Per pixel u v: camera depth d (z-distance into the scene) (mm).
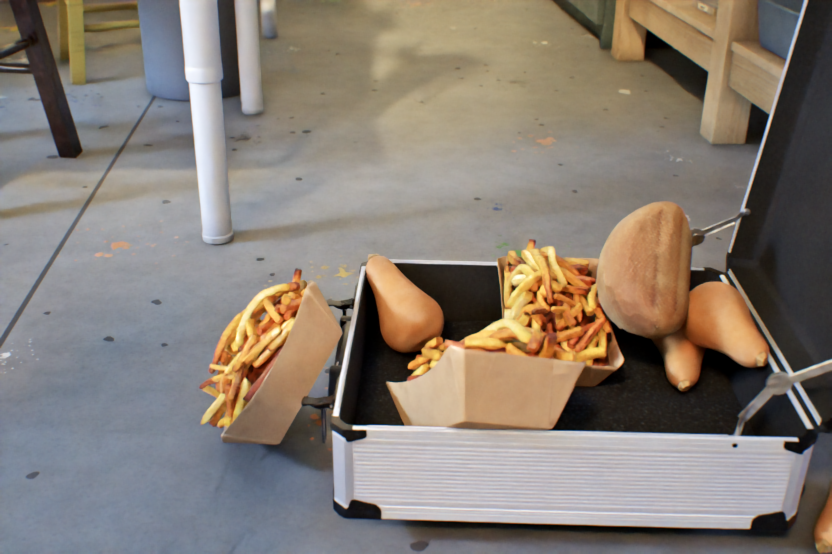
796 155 978
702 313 924
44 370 1097
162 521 865
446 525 864
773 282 993
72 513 873
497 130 1941
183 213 1529
